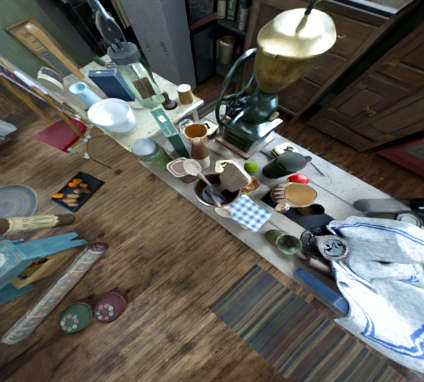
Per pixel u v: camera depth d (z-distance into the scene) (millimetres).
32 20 1078
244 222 372
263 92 267
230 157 479
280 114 1415
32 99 1646
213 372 916
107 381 931
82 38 1316
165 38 957
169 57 1086
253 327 964
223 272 1066
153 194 1260
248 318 979
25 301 1083
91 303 966
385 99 858
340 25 685
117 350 972
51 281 1112
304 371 891
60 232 1212
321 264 339
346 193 427
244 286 1031
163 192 1260
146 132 547
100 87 518
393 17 590
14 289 1027
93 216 1234
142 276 1088
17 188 1341
